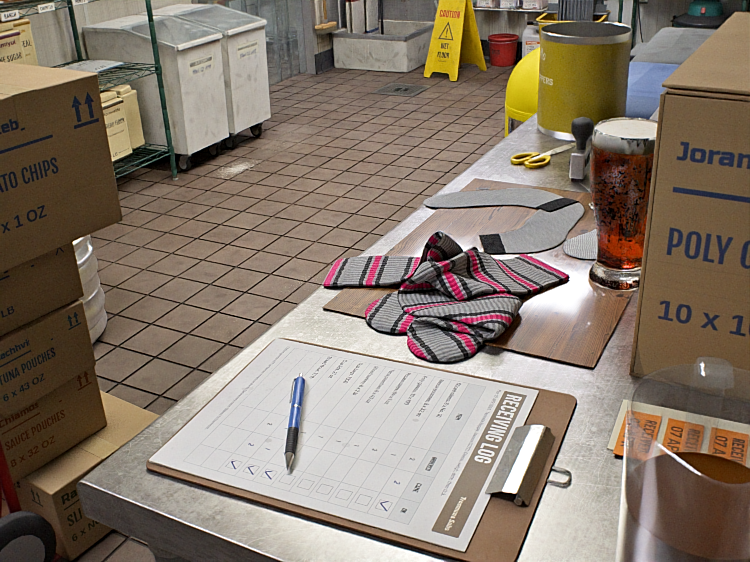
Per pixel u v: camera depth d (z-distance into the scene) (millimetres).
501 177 1288
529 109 2784
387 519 618
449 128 4577
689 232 695
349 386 779
